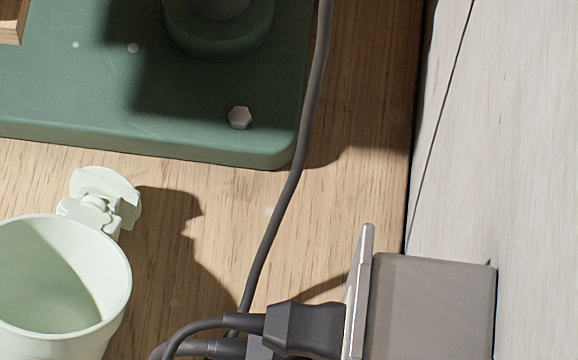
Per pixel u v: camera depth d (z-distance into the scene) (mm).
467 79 677
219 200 907
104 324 786
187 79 904
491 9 621
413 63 954
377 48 957
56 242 849
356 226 904
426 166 827
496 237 521
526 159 476
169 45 914
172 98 898
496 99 568
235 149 888
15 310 855
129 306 875
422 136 879
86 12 920
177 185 909
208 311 876
